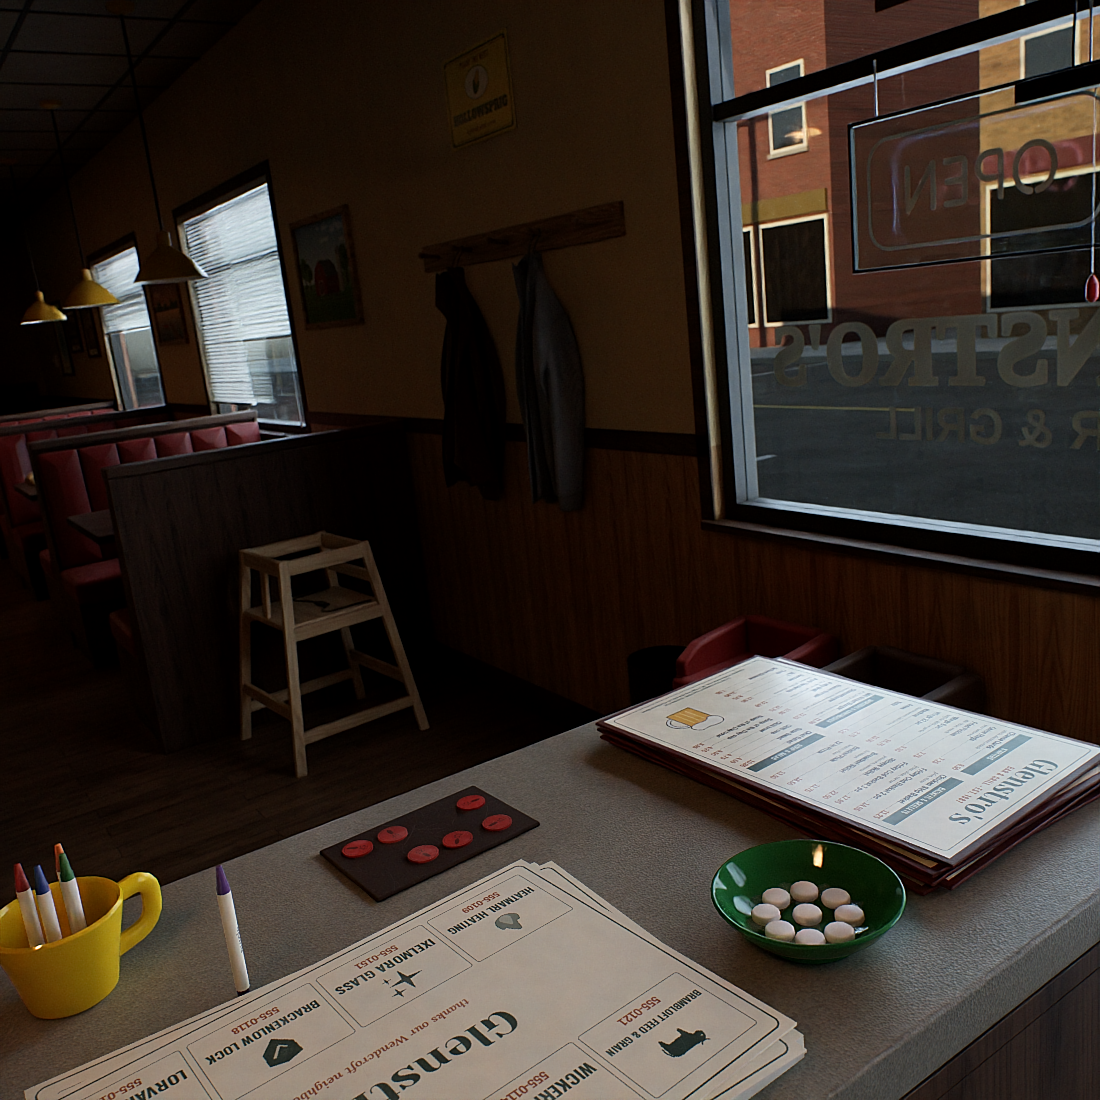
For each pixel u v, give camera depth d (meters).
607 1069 0.530
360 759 3.516
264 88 4.561
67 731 4.083
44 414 8.308
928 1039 0.567
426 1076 0.539
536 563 3.513
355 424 4.521
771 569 2.573
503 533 3.657
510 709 3.814
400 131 3.639
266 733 3.838
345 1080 0.542
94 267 8.289
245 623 3.700
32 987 0.633
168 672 3.699
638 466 2.929
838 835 0.735
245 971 0.647
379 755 3.532
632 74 2.599
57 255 9.303
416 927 0.673
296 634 3.409
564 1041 0.554
